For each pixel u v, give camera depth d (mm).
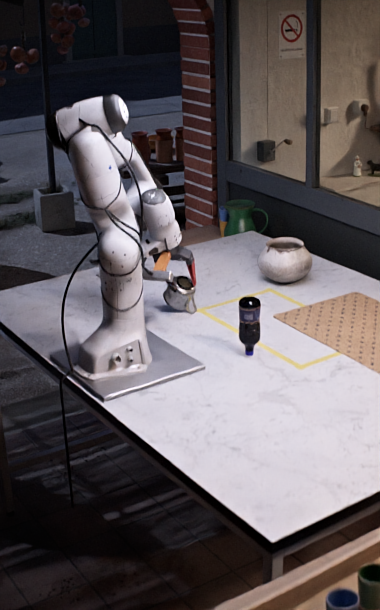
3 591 2839
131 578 2897
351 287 2914
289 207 3525
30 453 3662
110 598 2803
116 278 2241
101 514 3247
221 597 2793
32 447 3707
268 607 1408
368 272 3194
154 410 2181
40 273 5733
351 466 1912
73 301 2871
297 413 2143
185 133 4087
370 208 3086
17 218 6903
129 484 3431
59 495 3369
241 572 2909
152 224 2507
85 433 3808
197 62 3866
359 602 1429
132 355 2345
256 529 1714
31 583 2878
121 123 2211
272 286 2943
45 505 3307
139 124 10548
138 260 2232
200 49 3820
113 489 3401
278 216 3604
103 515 3241
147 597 2804
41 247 6242
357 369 2352
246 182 3724
